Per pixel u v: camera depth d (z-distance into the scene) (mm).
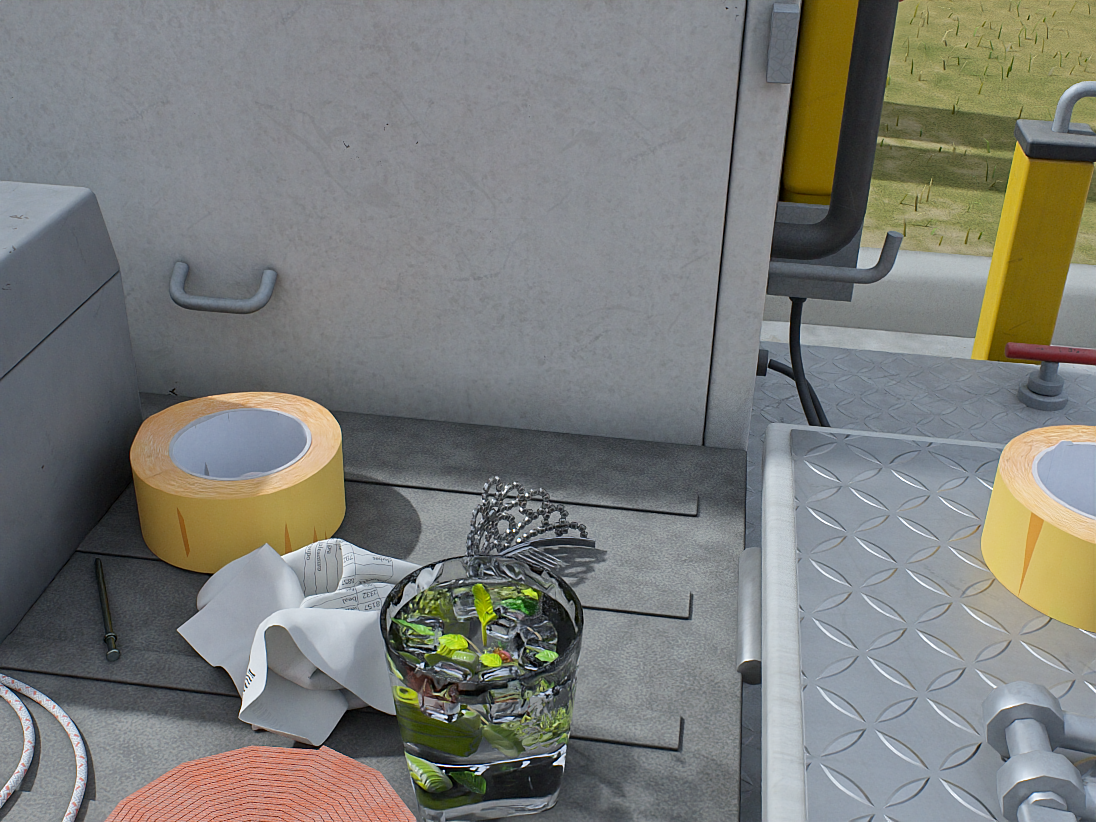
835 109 939
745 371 833
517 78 761
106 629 671
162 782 526
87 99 805
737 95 752
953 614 646
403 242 822
